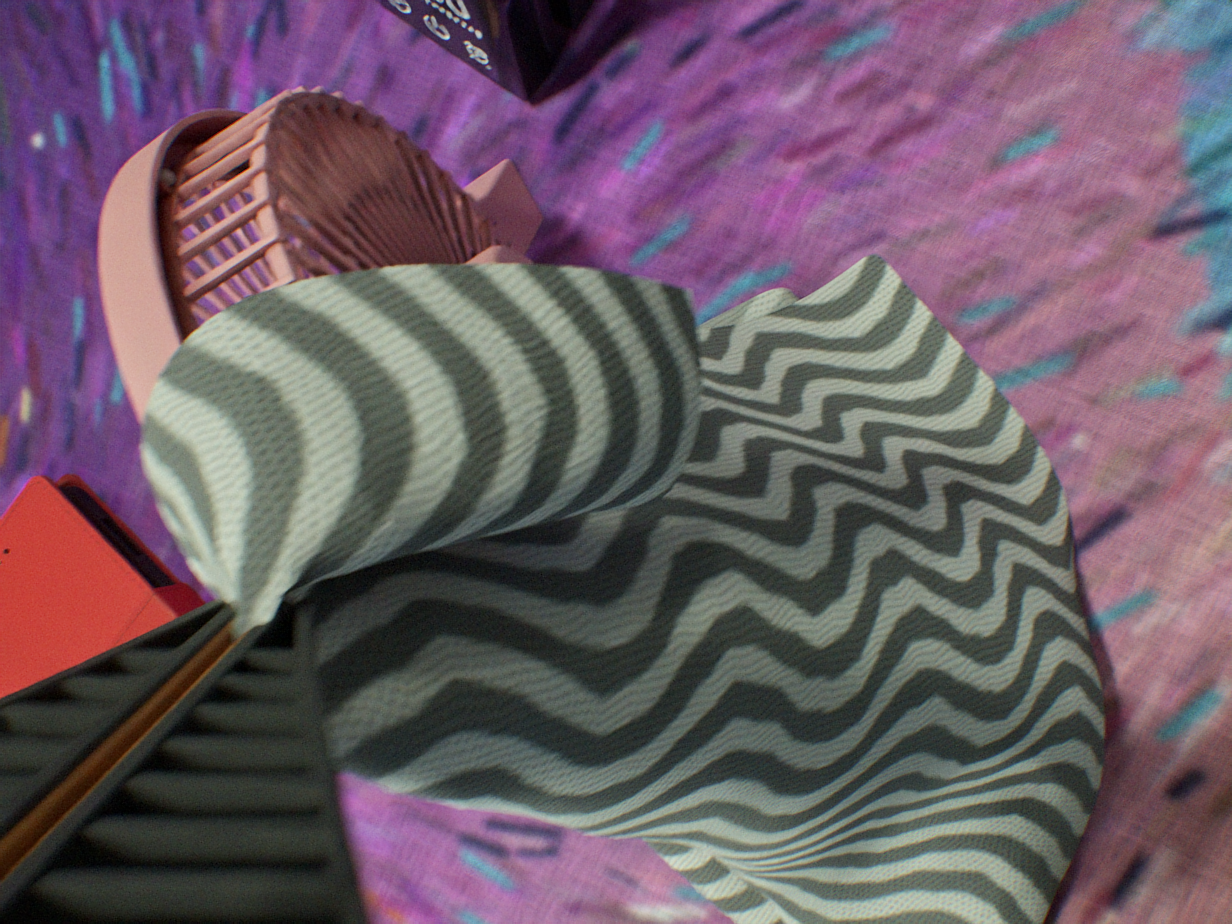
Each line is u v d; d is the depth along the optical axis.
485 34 0.418
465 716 0.191
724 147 0.439
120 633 0.487
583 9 0.447
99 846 0.097
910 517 0.335
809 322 0.417
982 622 0.335
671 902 0.448
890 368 0.413
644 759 0.235
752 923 0.434
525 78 0.444
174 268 0.278
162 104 0.501
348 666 0.174
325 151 0.318
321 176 0.312
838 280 0.424
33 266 0.519
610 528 0.244
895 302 0.421
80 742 0.114
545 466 0.187
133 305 0.269
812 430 0.358
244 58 0.491
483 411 0.180
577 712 0.214
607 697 0.220
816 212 0.431
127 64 0.505
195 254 0.280
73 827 0.097
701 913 0.445
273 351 0.174
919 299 0.422
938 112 0.419
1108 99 0.404
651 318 0.213
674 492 0.271
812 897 0.382
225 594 0.174
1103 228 0.405
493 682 0.196
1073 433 0.409
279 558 0.155
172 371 0.182
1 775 0.107
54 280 0.517
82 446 0.514
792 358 0.402
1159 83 0.400
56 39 0.515
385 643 0.182
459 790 0.197
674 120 0.444
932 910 0.386
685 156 0.443
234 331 0.177
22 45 0.519
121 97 0.506
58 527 0.497
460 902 0.471
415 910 0.476
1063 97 0.408
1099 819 0.408
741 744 0.259
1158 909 0.404
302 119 0.316
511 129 0.461
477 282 0.192
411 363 0.178
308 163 0.304
